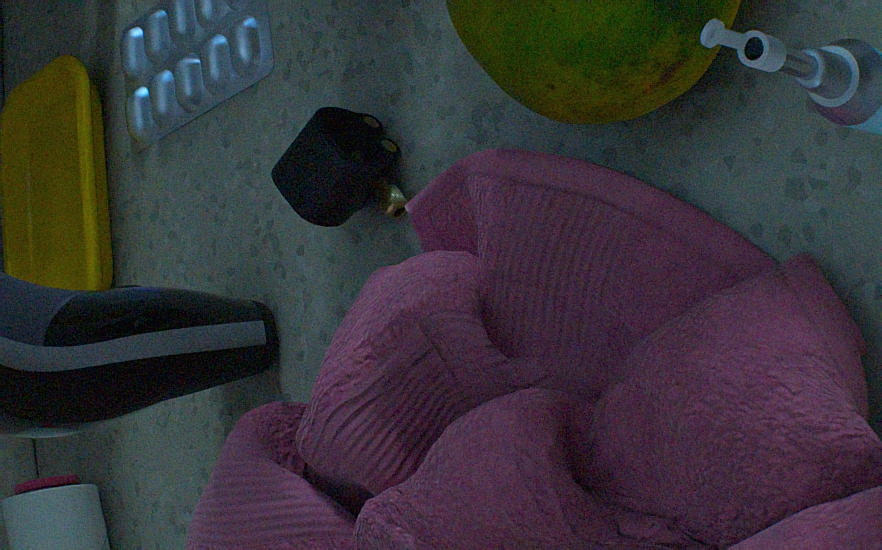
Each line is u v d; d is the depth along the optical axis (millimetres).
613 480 298
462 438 296
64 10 557
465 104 369
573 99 284
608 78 275
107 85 524
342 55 409
